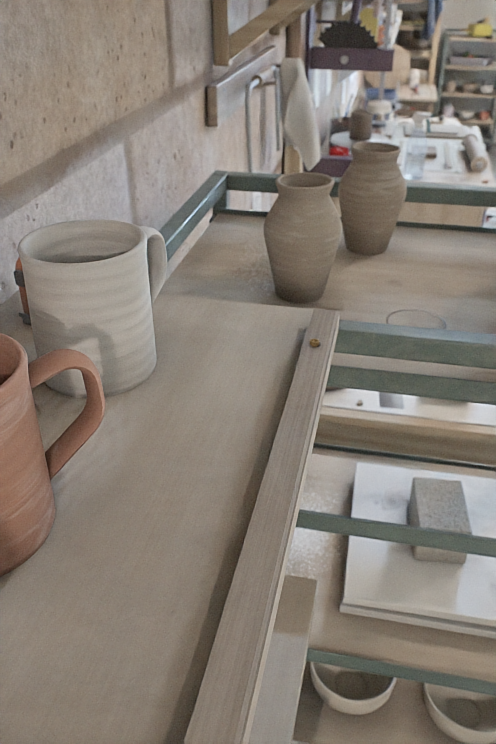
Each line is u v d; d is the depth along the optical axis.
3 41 0.593
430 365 0.694
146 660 0.299
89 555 0.351
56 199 0.718
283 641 0.682
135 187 0.940
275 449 0.400
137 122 0.922
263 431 0.441
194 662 0.298
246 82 1.415
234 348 0.533
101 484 0.397
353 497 1.127
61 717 0.277
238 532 0.365
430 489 1.047
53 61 0.682
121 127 0.872
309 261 0.775
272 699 0.622
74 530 0.366
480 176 2.554
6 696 0.284
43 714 0.278
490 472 1.231
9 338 0.340
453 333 0.626
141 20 0.892
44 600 0.326
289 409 0.435
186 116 1.122
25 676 0.292
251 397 0.475
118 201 0.879
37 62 0.652
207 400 0.472
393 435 1.448
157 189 1.022
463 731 1.006
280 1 1.157
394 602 0.945
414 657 0.909
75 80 0.733
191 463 0.414
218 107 1.222
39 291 0.439
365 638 0.934
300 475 0.401
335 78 3.419
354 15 2.036
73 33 0.716
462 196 1.007
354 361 0.701
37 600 0.326
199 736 0.254
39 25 0.648
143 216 0.978
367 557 1.015
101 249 0.499
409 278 0.878
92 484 0.397
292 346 0.536
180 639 0.308
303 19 1.929
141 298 0.462
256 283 0.865
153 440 0.433
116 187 0.869
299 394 0.449
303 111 1.679
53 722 0.275
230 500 0.386
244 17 1.428
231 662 0.280
